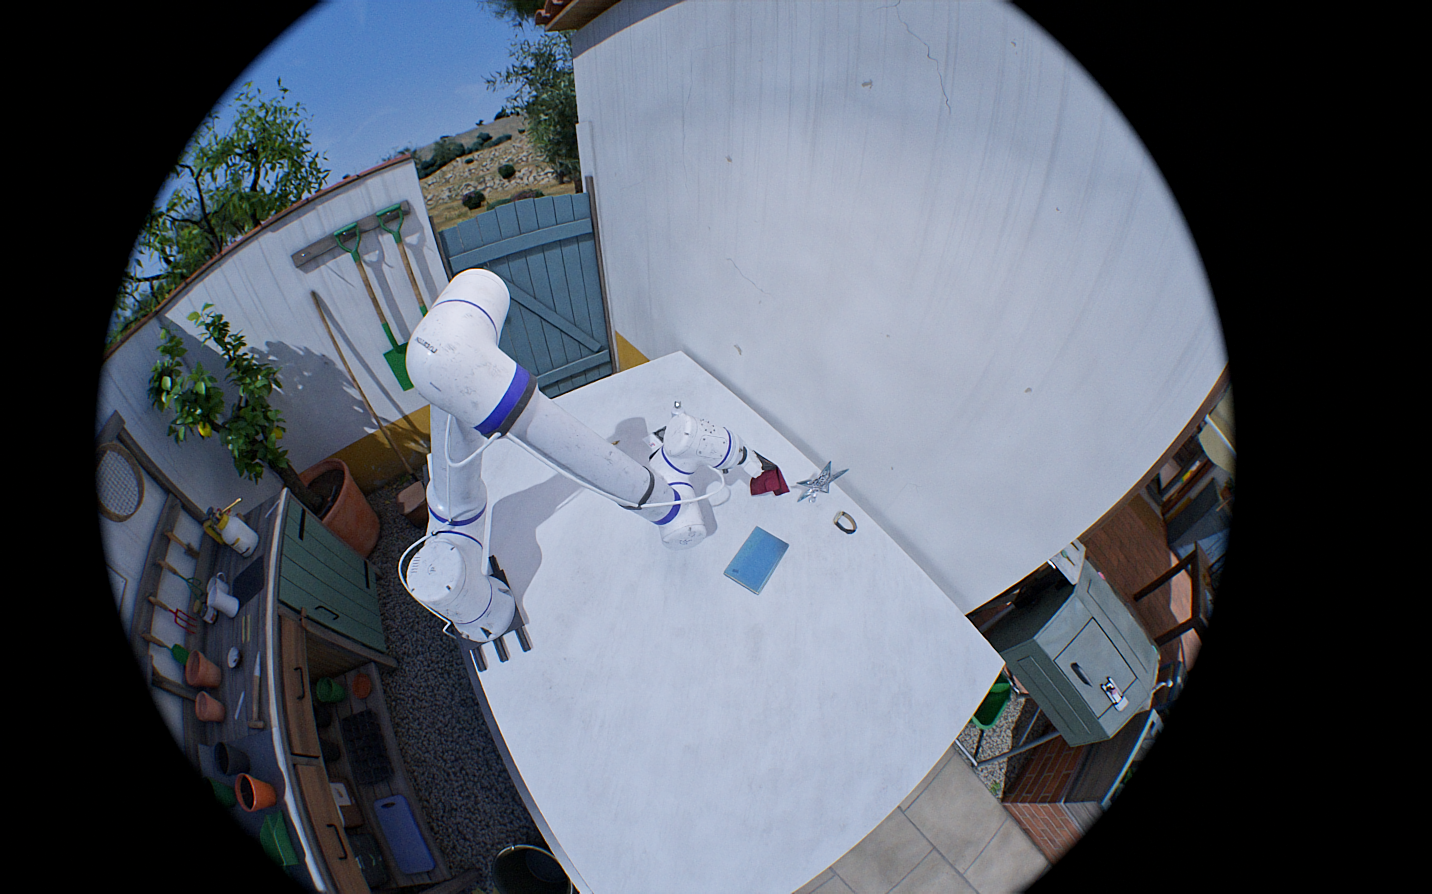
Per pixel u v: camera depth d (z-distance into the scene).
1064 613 0.606
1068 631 0.580
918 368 0.792
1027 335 0.499
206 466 0.923
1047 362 0.478
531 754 0.672
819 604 0.930
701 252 1.341
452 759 1.105
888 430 0.964
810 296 1.004
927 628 0.833
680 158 1.137
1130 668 0.372
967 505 0.790
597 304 2.367
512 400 0.448
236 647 0.577
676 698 0.783
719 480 1.245
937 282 0.641
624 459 0.632
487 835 0.875
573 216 1.860
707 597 0.968
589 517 1.158
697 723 0.737
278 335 1.198
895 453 0.971
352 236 1.183
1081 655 0.522
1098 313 0.335
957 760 0.960
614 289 2.231
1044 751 0.755
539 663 0.841
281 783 0.359
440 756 1.104
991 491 0.708
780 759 0.656
